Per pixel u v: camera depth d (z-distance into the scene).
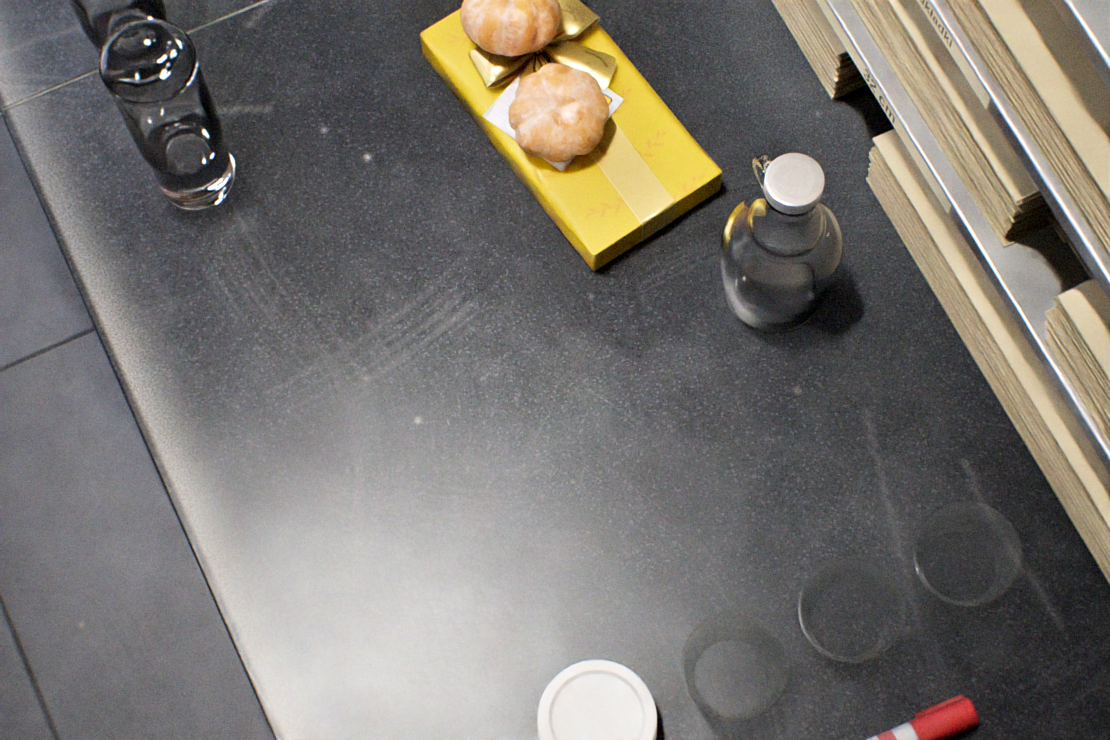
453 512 1.221
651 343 1.259
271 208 1.294
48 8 1.348
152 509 2.184
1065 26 1.001
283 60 1.332
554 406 1.245
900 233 1.274
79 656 2.128
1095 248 1.006
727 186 1.297
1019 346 1.190
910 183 1.228
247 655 1.191
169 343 1.262
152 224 1.291
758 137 1.309
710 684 1.183
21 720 2.104
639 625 1.195
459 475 1.229
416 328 1.264
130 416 2.222
